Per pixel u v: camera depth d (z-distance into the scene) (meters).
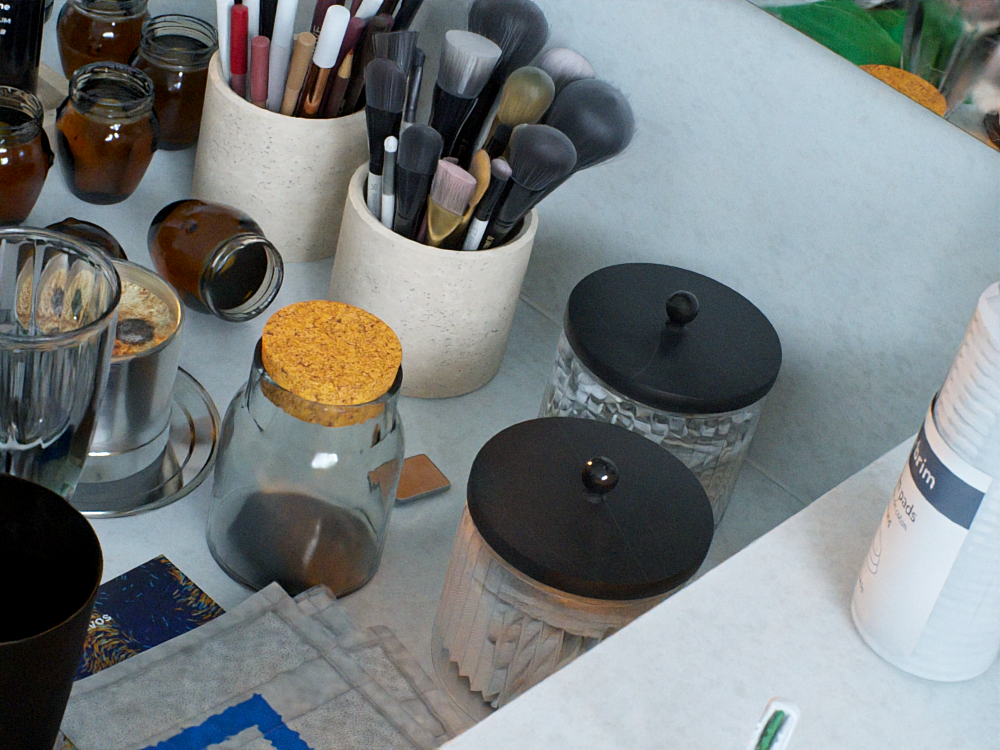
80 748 0.845
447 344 1.066
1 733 0.737
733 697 0.737
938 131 0.951
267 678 0.895
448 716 0.903
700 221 1.070
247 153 1.117
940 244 0.972
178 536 0.967
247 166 1.121
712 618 0.768
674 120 1.059
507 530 0.857
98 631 0.908
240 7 1.094
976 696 0.763
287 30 1.115
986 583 0.732
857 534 0.824
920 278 0.987
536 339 1.149
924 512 0.727
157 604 0.929
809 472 1.077
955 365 0.714
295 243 1.150
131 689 0.875
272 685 0.892
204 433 1.014
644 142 1.078
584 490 0.885
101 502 0.962
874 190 0.988
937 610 0.741
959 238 0.964
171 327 0.973
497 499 0.871
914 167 0.967
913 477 0.733
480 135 1.086
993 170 0.938
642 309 1.003
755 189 1.038
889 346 1.014
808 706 0.741
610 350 0.972
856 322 1.023
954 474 0.711
